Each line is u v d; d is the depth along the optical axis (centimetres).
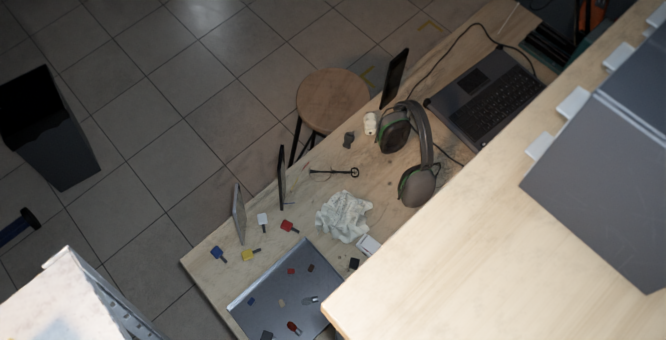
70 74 252.1
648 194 32.4
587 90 46.3
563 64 122.1
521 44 126.8
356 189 112.4
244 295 103.1
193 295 200.0
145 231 212.9
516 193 42.1
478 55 127.3
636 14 49.9
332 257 105.9
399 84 118.5
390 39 252.1
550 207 40.6
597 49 48.3
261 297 102.7
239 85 243.8
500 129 114.6
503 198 42.0
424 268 39.7
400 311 38.3
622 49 48.1
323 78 162.6
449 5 260.3
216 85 244.5
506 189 42.3
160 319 196.5
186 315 196.7
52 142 194.7
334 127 154.3
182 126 235.0
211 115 236.9
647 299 37.9
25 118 207.6
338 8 262.8
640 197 33.0
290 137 229.6
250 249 106.6
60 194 222.6
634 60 32.3
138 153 229.8
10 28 267.9
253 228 109.5
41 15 271.0
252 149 227.8
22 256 210.6
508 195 42.1
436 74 125.2
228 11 265.5
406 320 38.0
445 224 41.2
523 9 133.3
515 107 116.8
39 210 219.6
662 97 31.0
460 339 37.3
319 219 107.0
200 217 214.4
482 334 37.3
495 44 128.6
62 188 220.9
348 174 114.2
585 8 124.6
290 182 114.0
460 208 41.8
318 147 117.6
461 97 118.9
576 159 35.5
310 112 157.1
